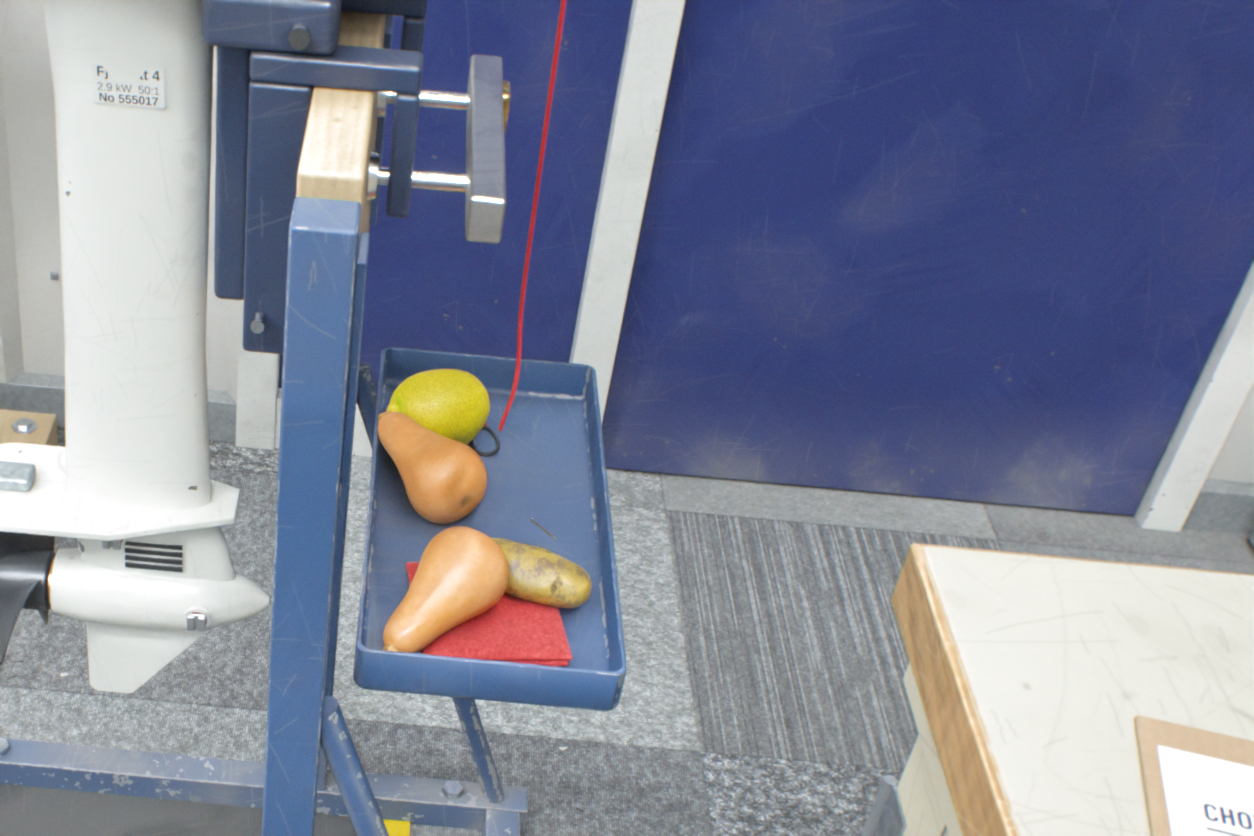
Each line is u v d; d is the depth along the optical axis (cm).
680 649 216.6
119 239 117.9
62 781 189.6
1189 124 206.8
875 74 205.7
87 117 112.0
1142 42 200.7
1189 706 75.4
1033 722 73.9
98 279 120.4
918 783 89.3
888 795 93.4
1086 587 81.8
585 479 141.0
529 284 228.9
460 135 215.7
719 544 234.8
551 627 123.7
